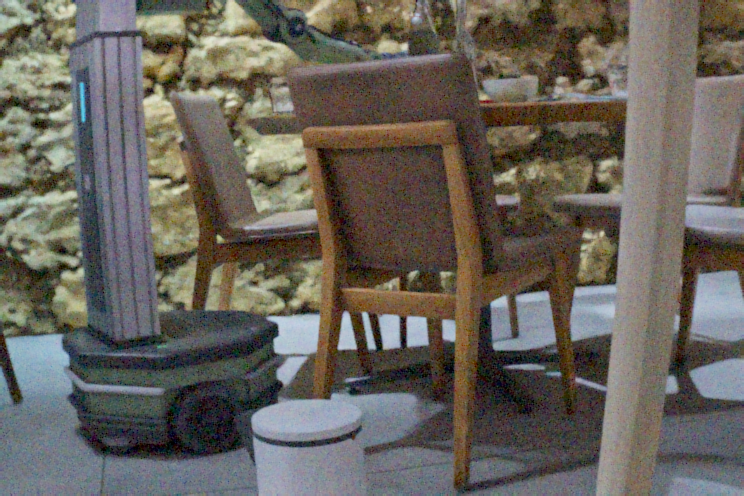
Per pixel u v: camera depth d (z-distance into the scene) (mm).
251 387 2137
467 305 1808
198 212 2642
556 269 2132
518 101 2351
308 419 1407
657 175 901
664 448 1948
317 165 1942
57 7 3300
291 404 1491
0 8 3258
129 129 2034
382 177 1890
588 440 2049
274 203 3561
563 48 3829
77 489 1851
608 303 3570
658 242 917
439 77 1731
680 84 899
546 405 2329
